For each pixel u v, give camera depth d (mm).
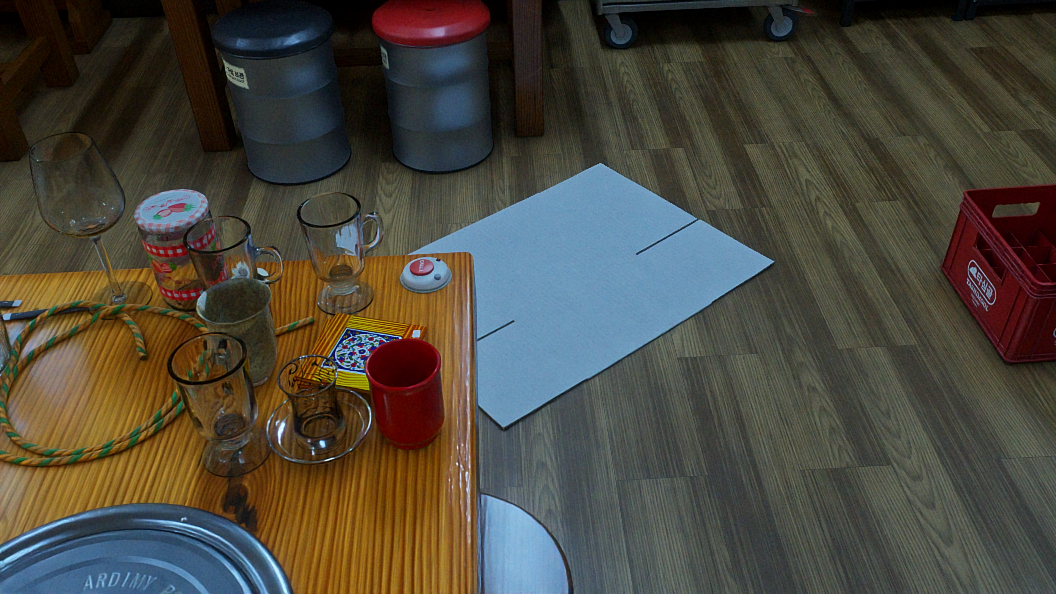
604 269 2421
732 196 2684
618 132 2986
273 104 2624
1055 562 1721
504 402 2055
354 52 3073
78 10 3484
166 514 943
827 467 1904
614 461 1929
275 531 931
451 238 2545
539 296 2342
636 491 1867
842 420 2003
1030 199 2285
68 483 986
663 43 3495
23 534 930
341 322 1146
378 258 1280
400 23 2577
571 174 2797
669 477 1893
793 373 2117
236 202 2721
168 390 1090
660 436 1979
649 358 2167
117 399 1081
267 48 2511
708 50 3438
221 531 925
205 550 909
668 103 3129
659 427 1999
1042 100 3078
